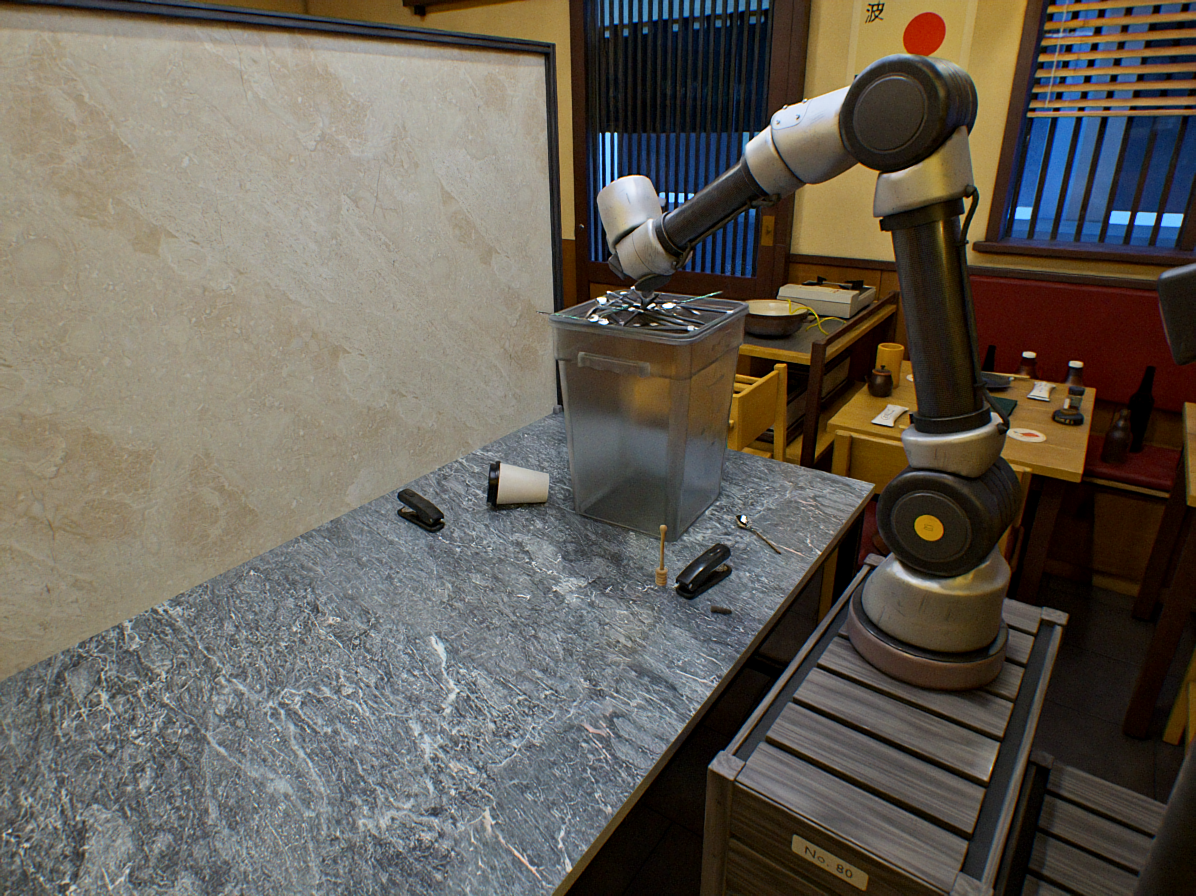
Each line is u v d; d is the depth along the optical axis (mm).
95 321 1046
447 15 3721
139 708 990
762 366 3306
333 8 4151
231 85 1128
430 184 1485
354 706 988
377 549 1357
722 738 1898
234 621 1164
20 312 970
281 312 1278
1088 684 2052
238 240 1189
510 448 1774
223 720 967
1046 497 1797
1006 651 898
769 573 1263
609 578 1258
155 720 969
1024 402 2134
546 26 3423
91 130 992
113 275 1052
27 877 764
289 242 1262
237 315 1215
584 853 783
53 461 1040
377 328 1454
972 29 2500
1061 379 2648
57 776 885
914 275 759
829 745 767
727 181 876
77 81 967
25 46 915
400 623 1153
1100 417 2661
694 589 1196
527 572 1279
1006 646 848
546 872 762
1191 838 488
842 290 2688
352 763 898
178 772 889
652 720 956
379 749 918
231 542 1294
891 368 2230
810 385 2259
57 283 998
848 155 768
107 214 1029
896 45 2644
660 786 1763
